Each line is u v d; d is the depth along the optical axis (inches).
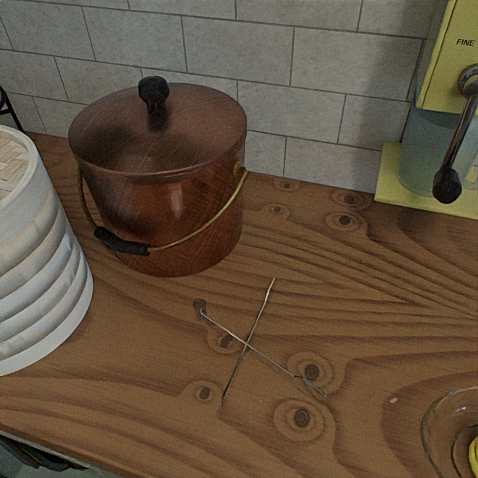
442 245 21.93
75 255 18.12
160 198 16.47
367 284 20.14
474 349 17.61
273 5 19.43
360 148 23.15
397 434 15.21
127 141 16.36
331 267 20.94
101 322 18.79
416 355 17.44
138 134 16.52
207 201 17.51
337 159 24.09
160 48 22.72
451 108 15.44
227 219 19.40
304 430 15.35
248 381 16.72
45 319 16.63
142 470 14.46
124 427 15.50
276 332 18.31
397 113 21.14
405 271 20.69
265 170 26.27
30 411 15.97
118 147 16.24
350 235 22.54
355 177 24.56
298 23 19.64
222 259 21.05
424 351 17.57
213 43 21.59
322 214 23.77
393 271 20.70
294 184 25.77
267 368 17.11
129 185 16.00
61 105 27.80
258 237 22.51
